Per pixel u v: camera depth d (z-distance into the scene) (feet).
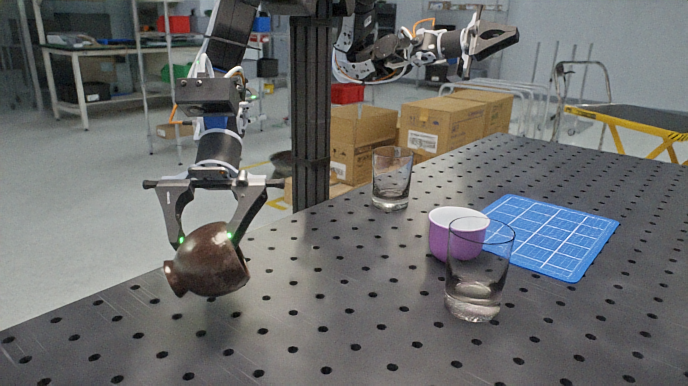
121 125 15.538
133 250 7.521
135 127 15.327
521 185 3.573
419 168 3.902
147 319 1.903
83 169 11.213
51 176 10.689
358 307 2.023
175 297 2.055
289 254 2.451
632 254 2.555
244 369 1.652
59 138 13.798
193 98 1.843
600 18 20.221
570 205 3.212
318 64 3.152
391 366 1.708
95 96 15.797
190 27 11.980
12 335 1.784
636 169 4.049
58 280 6.631
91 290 6.421
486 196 3.330
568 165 4.104
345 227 2.781
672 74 19.128
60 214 8.744
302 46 3.114
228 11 2.600
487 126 8.996
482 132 8.873
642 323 1.967
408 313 1.992
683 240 2.746
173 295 2.069
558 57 21.661
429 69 24.419
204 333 1.853
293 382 1.601
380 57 3.497
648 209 3.182
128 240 7.841
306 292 2.121
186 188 1.932
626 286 2.242
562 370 1.690
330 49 3.206
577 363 1.727
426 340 1.829
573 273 2.326
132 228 8.274
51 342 1.754
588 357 1.759
